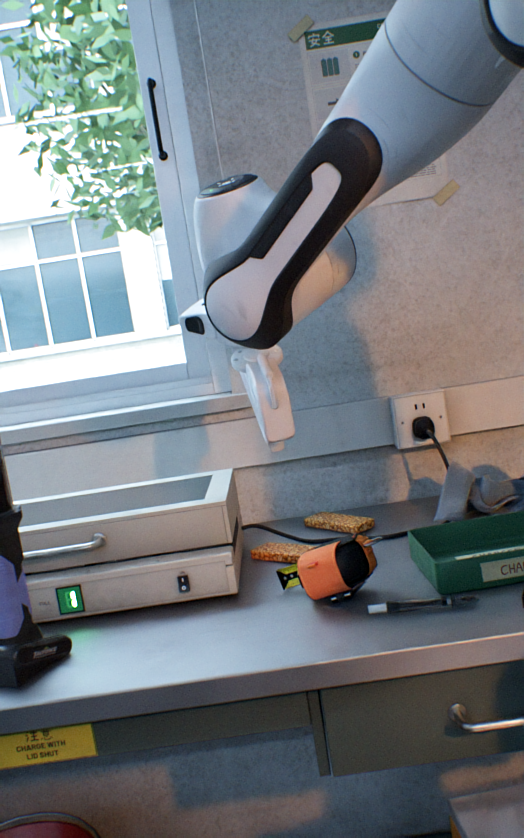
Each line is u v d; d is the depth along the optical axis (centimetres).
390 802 145.0
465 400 133.3
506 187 131.4
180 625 95.3
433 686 82.3
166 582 100.5
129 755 144.2
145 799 145.2
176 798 145.1
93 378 143.2
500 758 143.8
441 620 84.9
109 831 146.0
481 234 132.4
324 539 119.1
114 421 134.4
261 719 83.2
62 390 143.5
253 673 79.9
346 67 129.0
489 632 80.2
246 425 134.0
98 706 80.4
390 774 144.3
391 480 137.6
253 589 103.9
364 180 64.4
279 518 138.6
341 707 82.6
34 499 124.8
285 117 130.2
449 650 79.5
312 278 78.2
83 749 83.7
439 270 133.1
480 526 105.7
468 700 82.4
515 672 82.0
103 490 123.2
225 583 100.5
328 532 124.5
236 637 89.0
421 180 131.1
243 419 134.1
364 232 132.5
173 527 103.5
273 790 144.8
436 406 129.8
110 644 92.8
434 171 130.9
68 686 83.1
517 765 144.0
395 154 64.0
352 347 134.8
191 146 137.2
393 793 144.8
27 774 144.7
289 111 130.1
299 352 135.0
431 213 132.0
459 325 134.3
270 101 130.0
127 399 142.7
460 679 82.2
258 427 134.1
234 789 144.8
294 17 128.3
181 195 139.2
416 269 133.1
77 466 135.1
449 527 105.5
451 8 56.8
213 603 101.0
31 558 100.5
